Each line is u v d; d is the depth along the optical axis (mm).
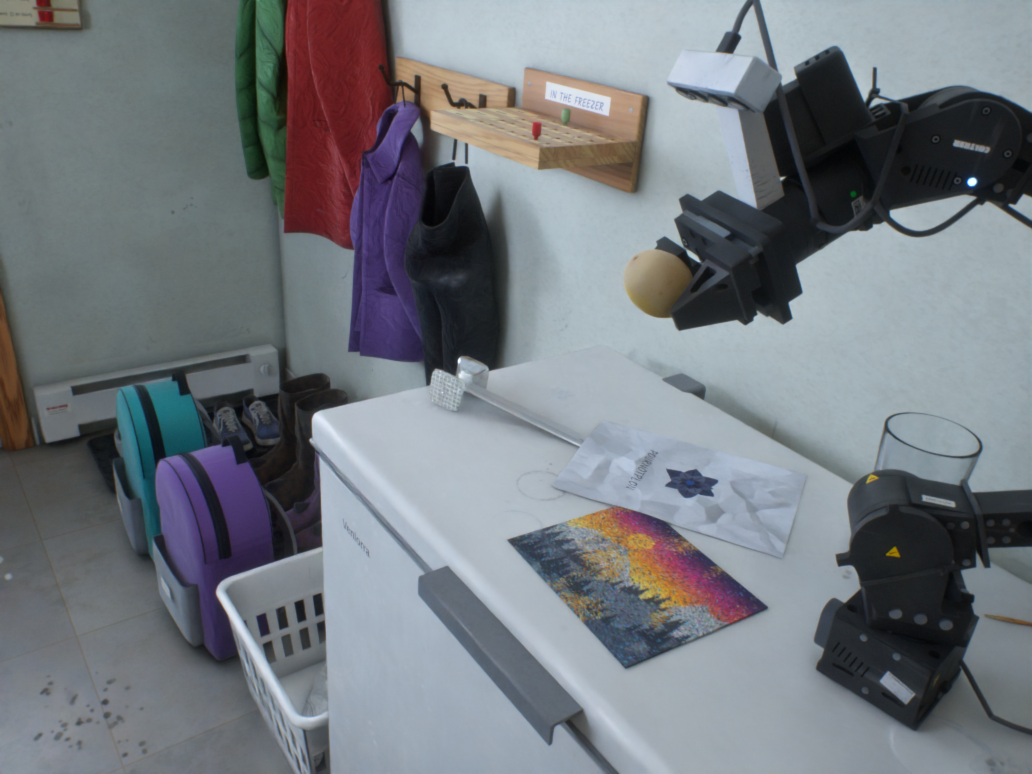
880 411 1111
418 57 1836
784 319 585
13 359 2409
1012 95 907
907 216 1026
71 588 2017
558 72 1480
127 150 2376
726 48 556
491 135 1328
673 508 973
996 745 705
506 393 1202
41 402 2453
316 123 1991
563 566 864
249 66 2165
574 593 828
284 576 1742
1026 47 887
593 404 1192
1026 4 879
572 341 1608
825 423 1184
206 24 2364
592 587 838
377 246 1917
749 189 586
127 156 2382
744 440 1133
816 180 591
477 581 841
